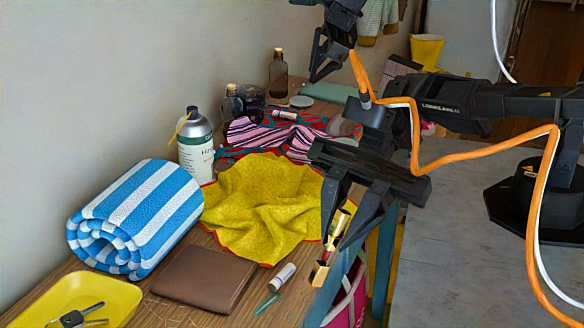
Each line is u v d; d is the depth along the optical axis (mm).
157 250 791
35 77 750
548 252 1067
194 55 1068
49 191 814
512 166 1300
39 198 801
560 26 3982
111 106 890
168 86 1014
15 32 711
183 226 843
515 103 653
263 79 1358
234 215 917
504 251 1066
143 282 809
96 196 815
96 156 884
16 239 782
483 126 720
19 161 757
